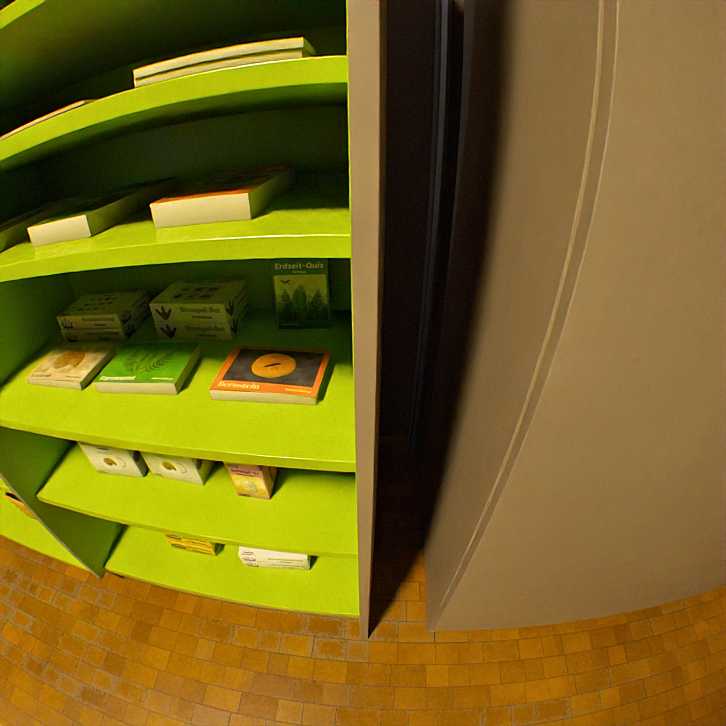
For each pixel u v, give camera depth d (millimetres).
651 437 325
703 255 211
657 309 243
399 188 833
